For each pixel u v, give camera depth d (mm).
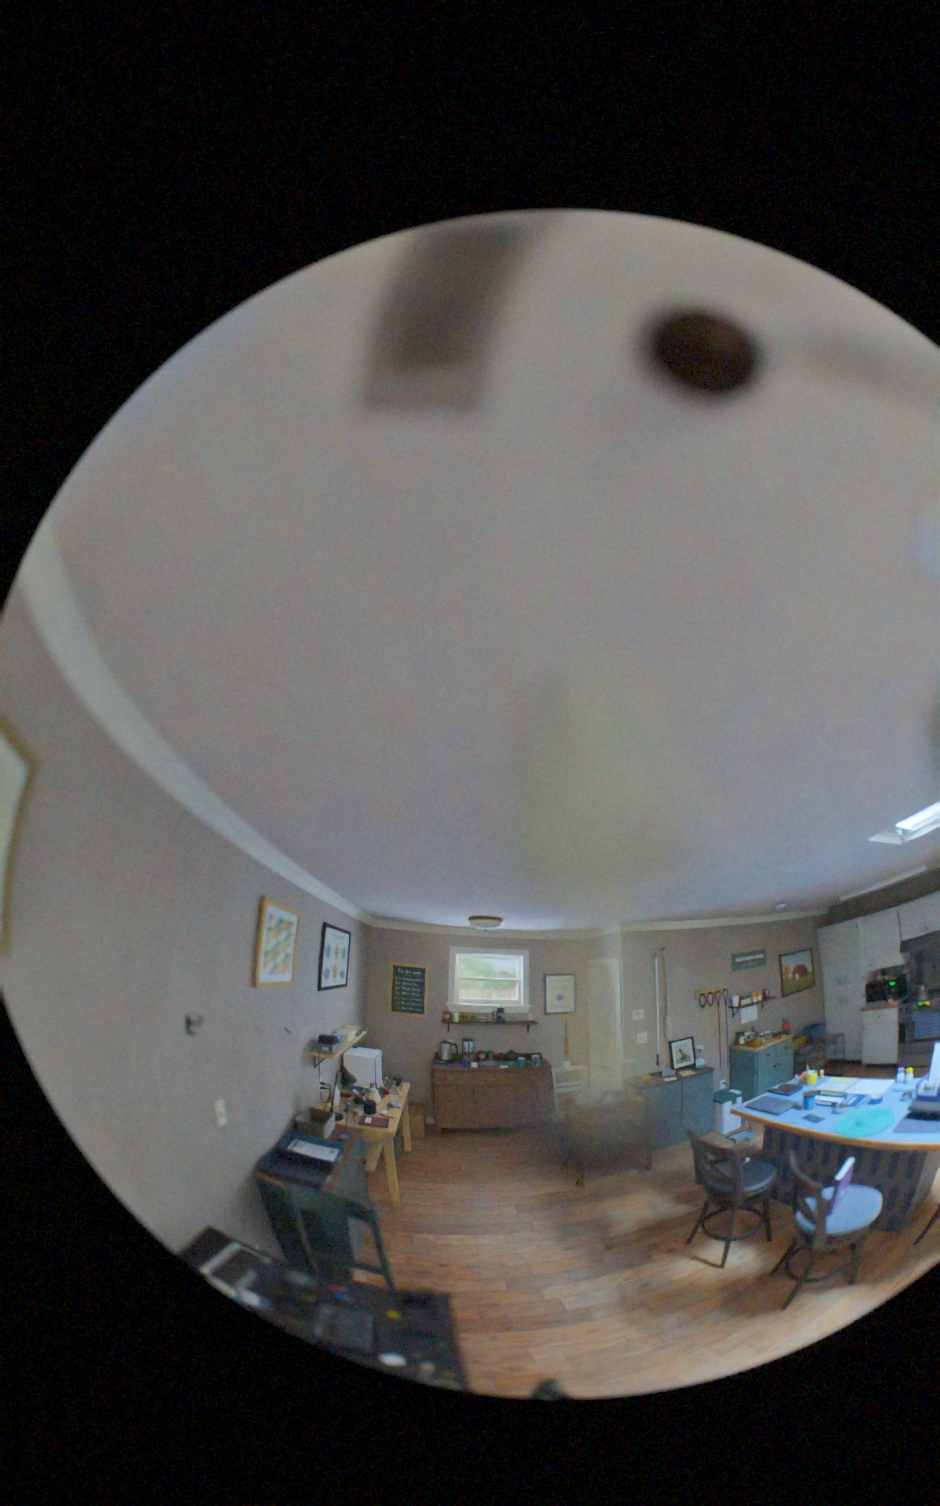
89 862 321
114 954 365
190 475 133
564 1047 3767
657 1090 2624
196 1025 641
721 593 408
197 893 832
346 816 1066
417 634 471
